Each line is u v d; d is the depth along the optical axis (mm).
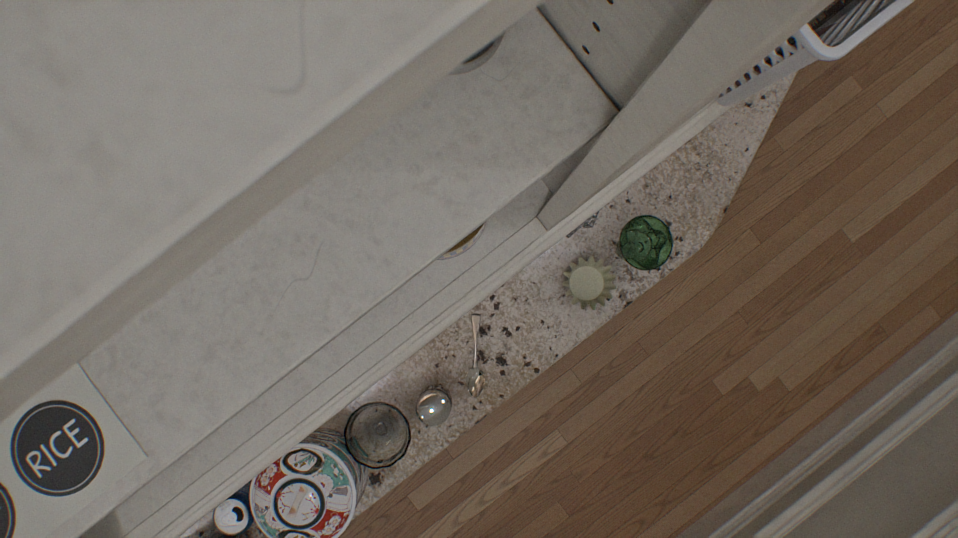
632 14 293
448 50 95
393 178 375
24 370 90
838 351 2132
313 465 1034
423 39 87
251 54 86
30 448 370
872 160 2146
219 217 91
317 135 89
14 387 93
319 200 375
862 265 2138
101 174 86
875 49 2155
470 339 1215
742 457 2124
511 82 376
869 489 1707
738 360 2131
